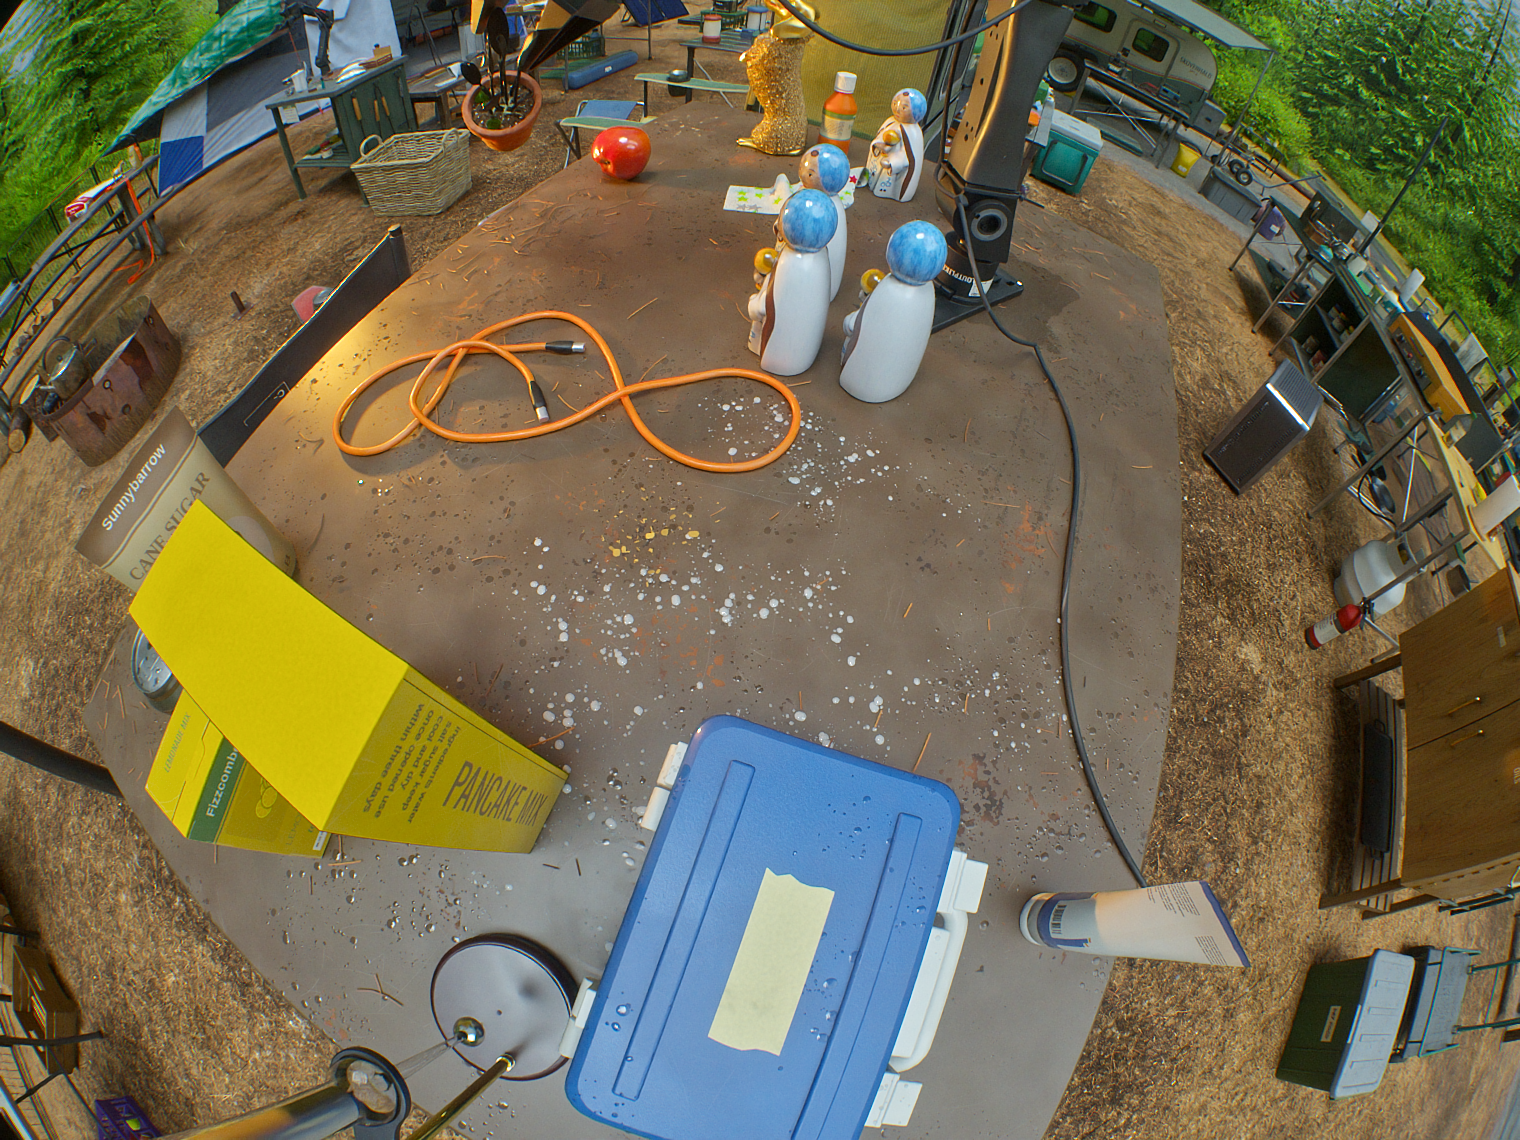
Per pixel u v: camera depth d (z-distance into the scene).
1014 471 0.477
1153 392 0.571
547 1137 0.214
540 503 0.407
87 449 1.232
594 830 0.312
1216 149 6.071
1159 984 1.085
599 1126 0.224
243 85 2.419
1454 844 0.699
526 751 0.245
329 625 0.139
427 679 0.150
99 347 1.339
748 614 0.388
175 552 0.138
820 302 0.435
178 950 0.739
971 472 0.469
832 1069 0.192
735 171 0.678
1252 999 1.044
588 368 0.473
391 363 0.457
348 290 0.622
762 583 0.399
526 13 2.476
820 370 0.502
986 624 0.406
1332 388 2.077
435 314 0.492
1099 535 0.459
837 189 0.445
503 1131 0.210
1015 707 0.379
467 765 0.191
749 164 0.693
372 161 1.977
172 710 0.199
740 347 0.504
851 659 0.381
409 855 0.284
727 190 0.647
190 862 0.235
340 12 2.499
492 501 0.403
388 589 0.360
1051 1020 0.279
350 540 0.372
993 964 0.297
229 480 0.277
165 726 0.273
